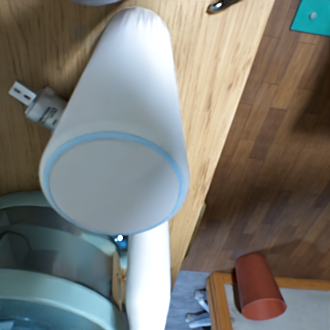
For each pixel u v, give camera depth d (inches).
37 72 9.18
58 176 3.58
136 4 8.10
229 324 62.90
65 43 8.68
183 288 76.73
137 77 4.32
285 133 48.28
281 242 65.96
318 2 36.16
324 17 37.22
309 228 63.24
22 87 8.78
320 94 44.20
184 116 10.27
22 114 10.05
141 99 3.82
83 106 3.68
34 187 12.09
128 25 6.47
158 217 4.08
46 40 8.61
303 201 58.13
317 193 56.88
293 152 50.70
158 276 8.89
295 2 36.53
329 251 68.52
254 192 56.27
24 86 8.79
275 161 51.80
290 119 46.70
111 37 5.98
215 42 8.78
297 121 46.95
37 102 8.66
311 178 54.47
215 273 71.99
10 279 8.65
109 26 7.08
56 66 9.09
